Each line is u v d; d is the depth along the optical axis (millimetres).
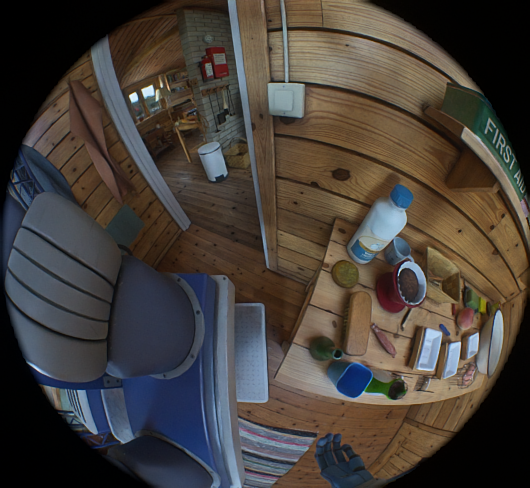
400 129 185
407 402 169
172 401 118
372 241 310
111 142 504
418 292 268
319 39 100
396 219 241
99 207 610
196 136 2856
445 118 65
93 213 579
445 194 210
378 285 355
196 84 943
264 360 719
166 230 1248
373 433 414
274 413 657
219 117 1427
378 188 329
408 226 355
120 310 96
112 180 579
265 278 1148
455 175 147
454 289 254
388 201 250
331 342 276
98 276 67
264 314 851
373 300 344
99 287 67
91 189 514
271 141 355
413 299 263
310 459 380
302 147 345
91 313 54
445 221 254
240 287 1123
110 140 490
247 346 761
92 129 292
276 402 702
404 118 161
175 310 147
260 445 500
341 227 464
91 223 61
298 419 618
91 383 73
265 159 413
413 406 419
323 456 84
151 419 93
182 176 1956
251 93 253
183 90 2215
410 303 255
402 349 263
